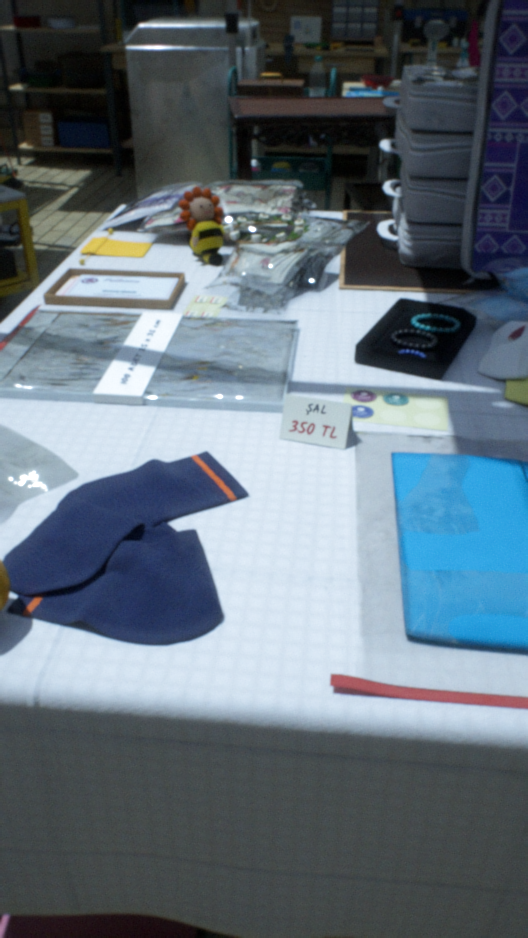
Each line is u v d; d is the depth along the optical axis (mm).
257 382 940
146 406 910
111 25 5409
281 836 613
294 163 3427
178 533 663
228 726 545
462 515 709
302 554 681
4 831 640
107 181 5123
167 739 560
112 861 658
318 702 543
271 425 874
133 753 573
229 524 717
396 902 653
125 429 863
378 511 735
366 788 569
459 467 783
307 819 598
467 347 1060
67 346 1026
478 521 701
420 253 1308
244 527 713
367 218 1594
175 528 711
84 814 621
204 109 3823
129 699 548
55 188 4945
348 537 701
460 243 1296
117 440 843
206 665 571
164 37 3664
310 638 595
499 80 1132
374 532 708
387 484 775
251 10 5099
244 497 754
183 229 1449
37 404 913
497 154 1168
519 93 1136
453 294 1235
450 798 566
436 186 1271
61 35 5467
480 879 621
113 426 869
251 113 2386
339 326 1121
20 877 674
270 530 709
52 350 1015
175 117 3843
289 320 1108
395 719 534
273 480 780
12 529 708
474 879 622
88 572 643
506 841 588
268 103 2571
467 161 1258
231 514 730
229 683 556
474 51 4643
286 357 1002
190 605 608
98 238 1455
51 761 587
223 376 953
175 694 548
